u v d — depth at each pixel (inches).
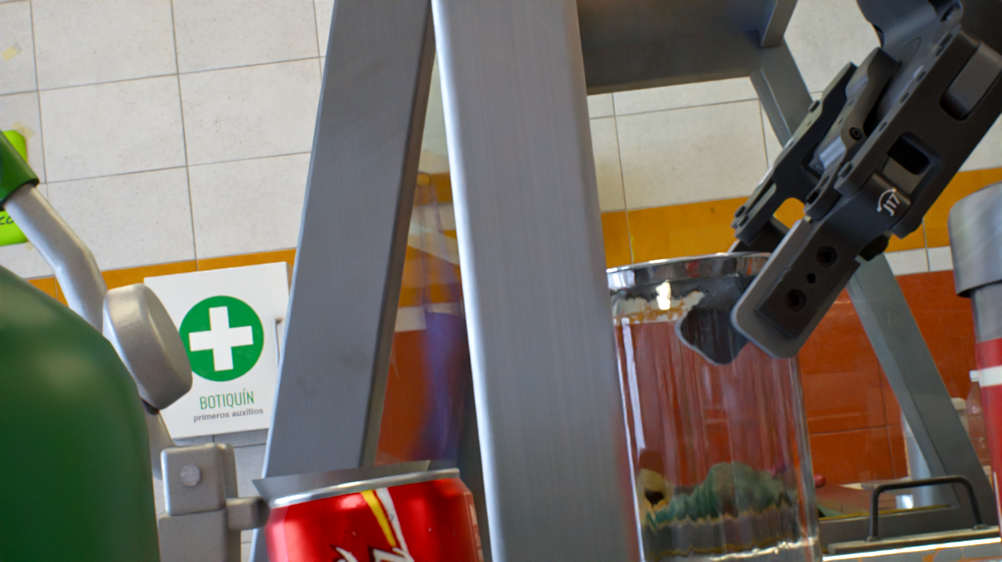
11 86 172.74
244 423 164.10
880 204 22.50
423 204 169.24
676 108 169.62
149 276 170.60
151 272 170.62
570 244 13.60
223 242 170.54
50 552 6.15
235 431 164.14
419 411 168.33
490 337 13.57
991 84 22.65
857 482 165.90
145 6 172.76
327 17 171.83
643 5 71.07
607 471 13.45
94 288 29.37
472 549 24.83
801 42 169.51
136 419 6.78
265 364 164.46
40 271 171.12
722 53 77.54
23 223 29.52
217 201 170.89
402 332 169.10
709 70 77.51
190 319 165.12
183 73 172.13
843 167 22.73
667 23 74.58
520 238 13.62
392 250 32.84
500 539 13.46
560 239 13.61
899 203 22.51
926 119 22.51
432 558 24.25
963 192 167.63
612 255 168.68
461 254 13.69
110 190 171.45
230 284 165.21
